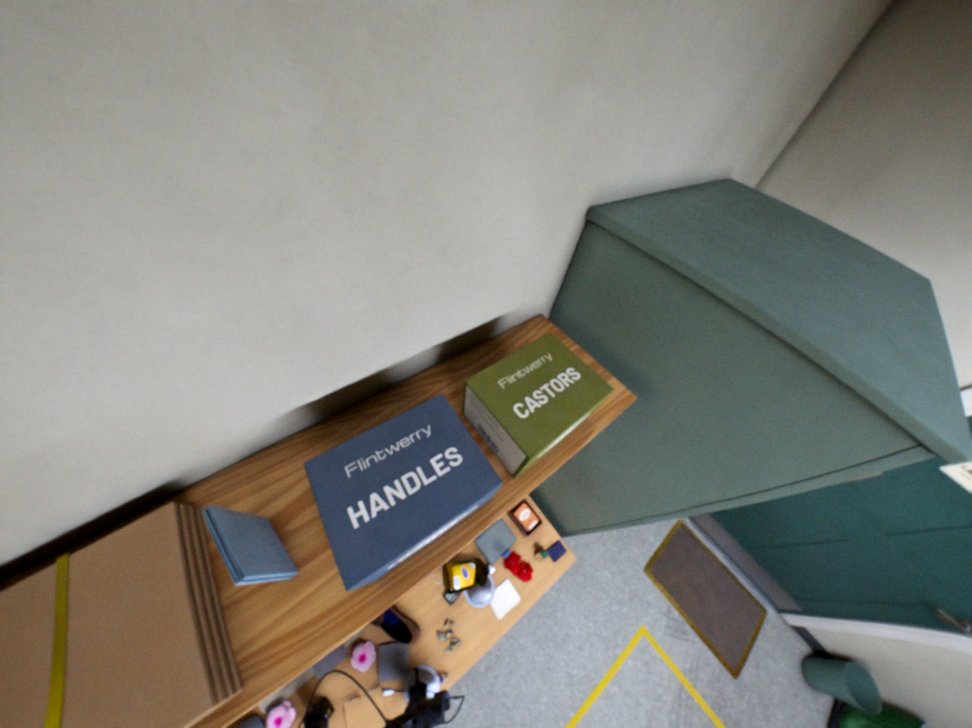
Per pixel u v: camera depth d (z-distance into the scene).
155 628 0.218
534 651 1.507
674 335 0.431
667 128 0.416
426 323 0.410
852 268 0.453
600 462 0.748
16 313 0.142
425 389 0.470
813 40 0.477
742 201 0.602
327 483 0.274
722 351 0.382
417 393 0.463
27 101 0.101
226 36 0.126
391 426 0.319
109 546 0.249
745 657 1.527
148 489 0.300
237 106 0.150
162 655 0.208
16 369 0.157
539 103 0.265
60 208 0.129
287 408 0.357
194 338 0.227
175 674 0.202
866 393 0.262
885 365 0.278
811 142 0.822
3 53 0.091
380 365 0.413
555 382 0.384
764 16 0.347
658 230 0.416
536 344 0.425
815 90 0.681
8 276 0.130
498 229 0.361
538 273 0.499
